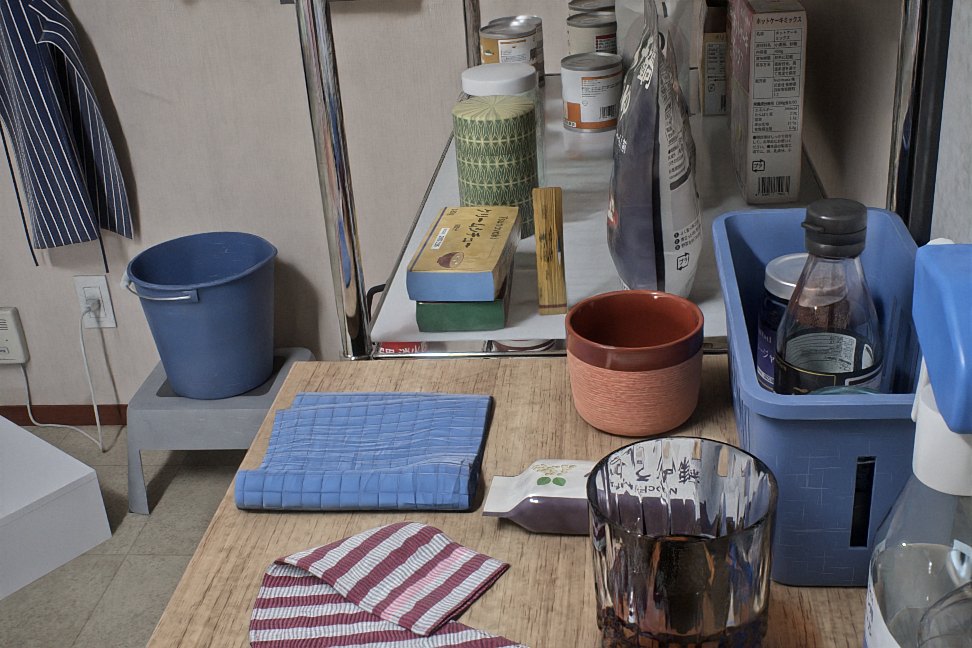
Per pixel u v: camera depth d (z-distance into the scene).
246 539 0.706
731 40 1.359
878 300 0.791
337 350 2.512
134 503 2.315
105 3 2.236
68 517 2.173
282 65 2.253
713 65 1.446
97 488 2.206
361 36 2.213
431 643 0.607
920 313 0.475
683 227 0.951
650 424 0.764
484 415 0.806
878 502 0.598
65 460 2.231
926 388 0.473
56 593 2.113
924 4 0.788
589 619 0.620
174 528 2.269
